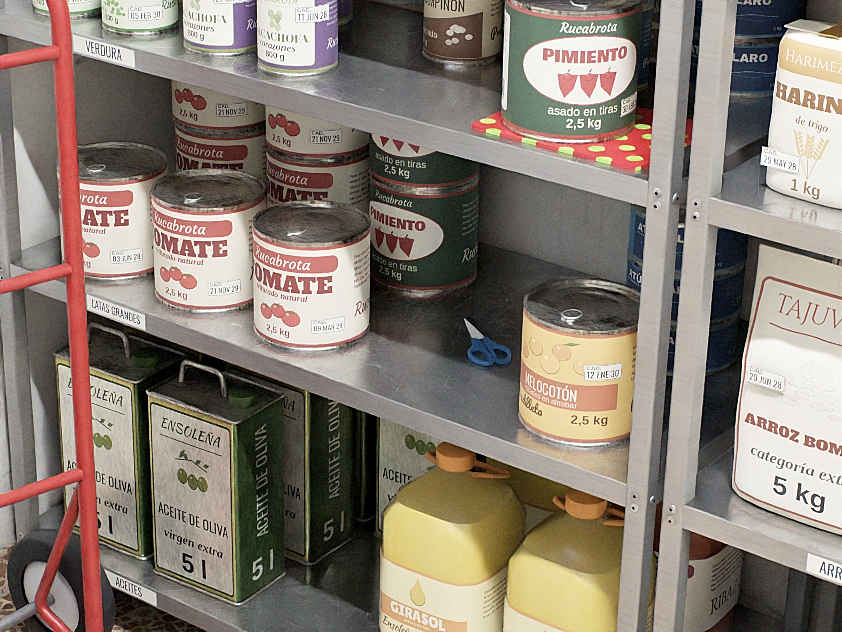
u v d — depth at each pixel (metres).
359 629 2.799
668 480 2.249
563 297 2.404
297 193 2.840
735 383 2.536
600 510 2.478
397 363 2.569
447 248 2.755
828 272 2.152
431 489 2.634
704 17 2.030
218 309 2.701
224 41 2.511
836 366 2.133
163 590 2.881
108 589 2.853
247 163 2.939
